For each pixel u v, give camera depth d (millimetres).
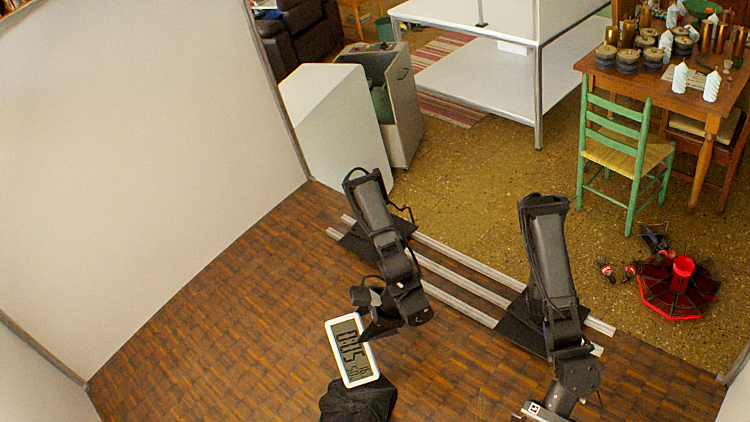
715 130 2257
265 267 1417
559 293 841
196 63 1141
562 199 884
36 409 697
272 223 1552
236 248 1478
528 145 3205
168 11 999
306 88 2163
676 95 2224
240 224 1502
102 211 1039
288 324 1271
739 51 2459
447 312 1293
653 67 2353
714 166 3021
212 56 1176
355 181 1029
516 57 3619
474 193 2896
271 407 1098
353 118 2366
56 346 996
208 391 1121
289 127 1513
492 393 1130
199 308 1309
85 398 1043
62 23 762
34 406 698
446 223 2732
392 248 964
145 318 1266
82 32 817
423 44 4399
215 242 1433
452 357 1200
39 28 716
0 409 552
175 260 1312
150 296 1263
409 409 1104
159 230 1228
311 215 1571
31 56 725
